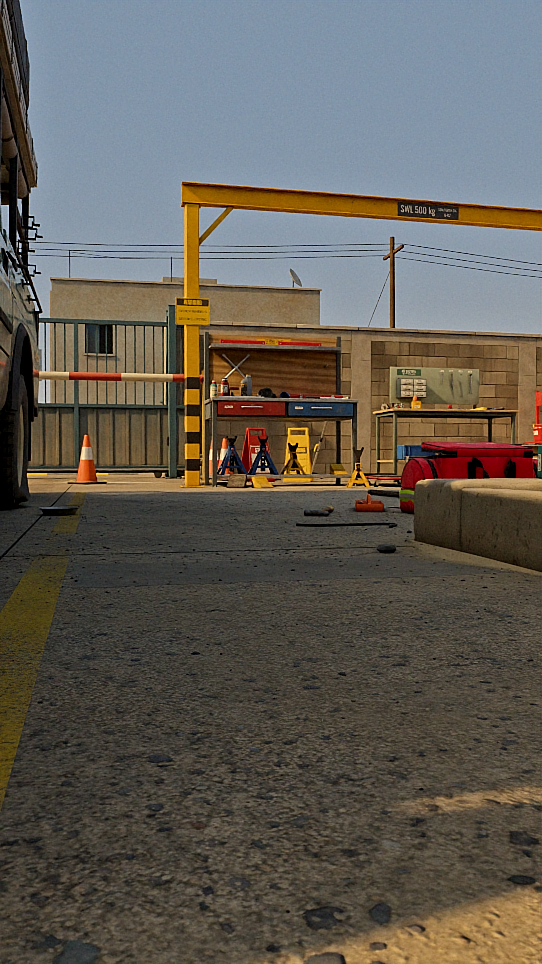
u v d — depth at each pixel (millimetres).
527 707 728
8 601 1283
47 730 667
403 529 2632
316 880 427
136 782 559
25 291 4361
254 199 7026
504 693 773
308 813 509
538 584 1456
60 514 3314
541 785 552
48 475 12733
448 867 440
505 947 366
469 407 11872
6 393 3398
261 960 357
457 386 9187
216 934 377
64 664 885
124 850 460
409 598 1311
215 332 11005
